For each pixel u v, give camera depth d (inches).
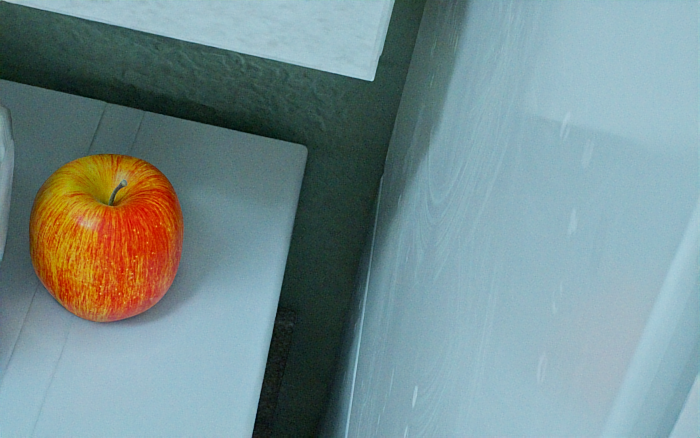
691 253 9.00
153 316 32.49
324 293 44.29
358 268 41.26
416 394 21.21
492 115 19.35
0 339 31.21
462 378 17.05
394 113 40.46
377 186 41.90
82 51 40.20
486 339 15.90
